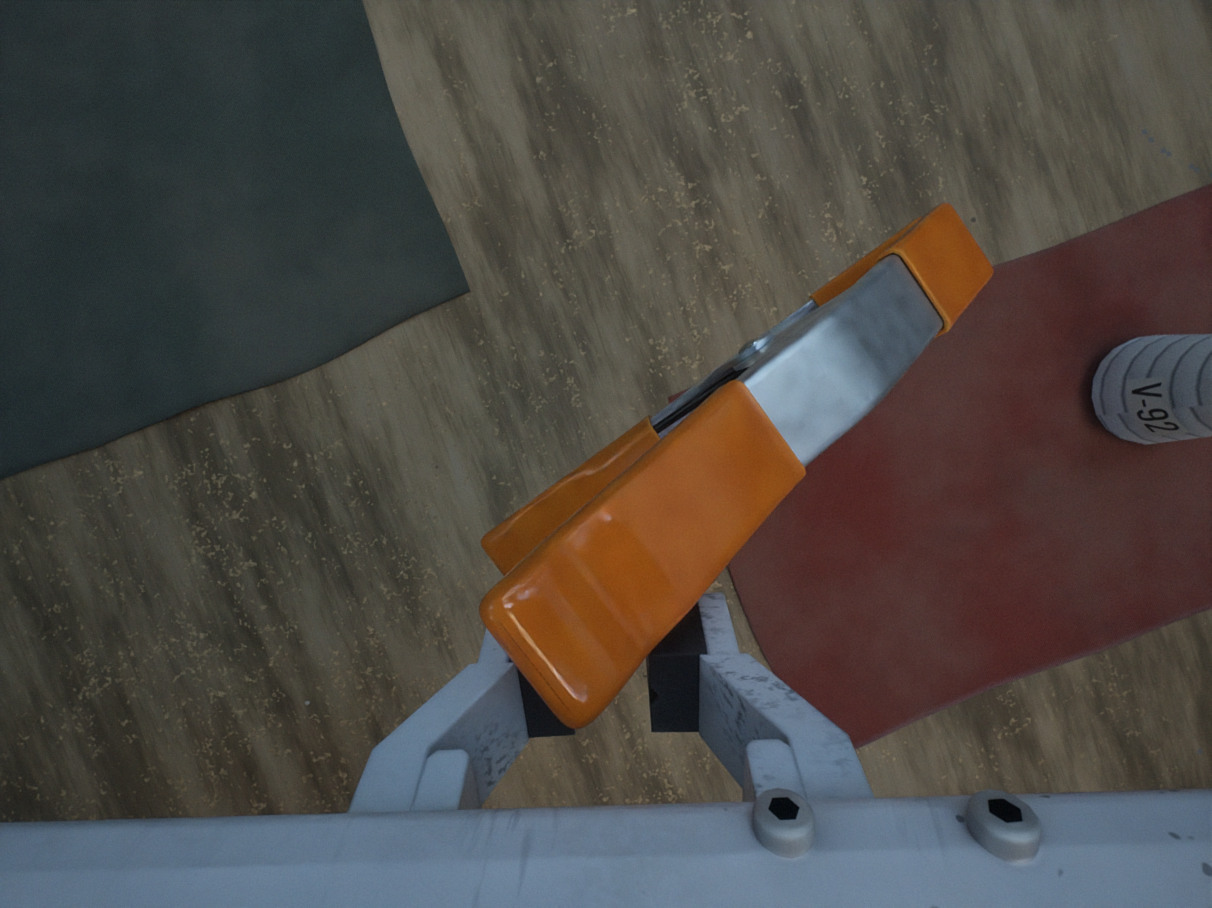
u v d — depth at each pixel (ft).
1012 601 1.310
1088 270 1.272
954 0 1.251
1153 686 1.324
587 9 1.248
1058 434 1.292
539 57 1.252
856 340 0.405
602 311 1.278
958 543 1.303
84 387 1.275
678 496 0.328
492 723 0.310
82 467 1.288
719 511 0.339
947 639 1.313
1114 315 1.278
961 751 1.329
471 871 0.196
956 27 1.253
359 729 1.319
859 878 0.187
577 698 0.272
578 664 0.275
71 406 1.276
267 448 1.288
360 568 1.302
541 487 1.295
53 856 0.211
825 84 1.257
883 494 1.295
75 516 1.293
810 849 0.196
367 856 0.203
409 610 1.307
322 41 1.242
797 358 0.388
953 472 1.295
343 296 1.267
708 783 1.329
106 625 1.305
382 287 1.268
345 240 1.264
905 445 1.289
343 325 1.270
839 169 1.266
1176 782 1.335
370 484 1.293
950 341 1.276
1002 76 1.259
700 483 0.338
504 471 1.293
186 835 0.216
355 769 1.323
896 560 1.304
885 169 1.267
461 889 0.192
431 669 1.313
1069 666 1.321
